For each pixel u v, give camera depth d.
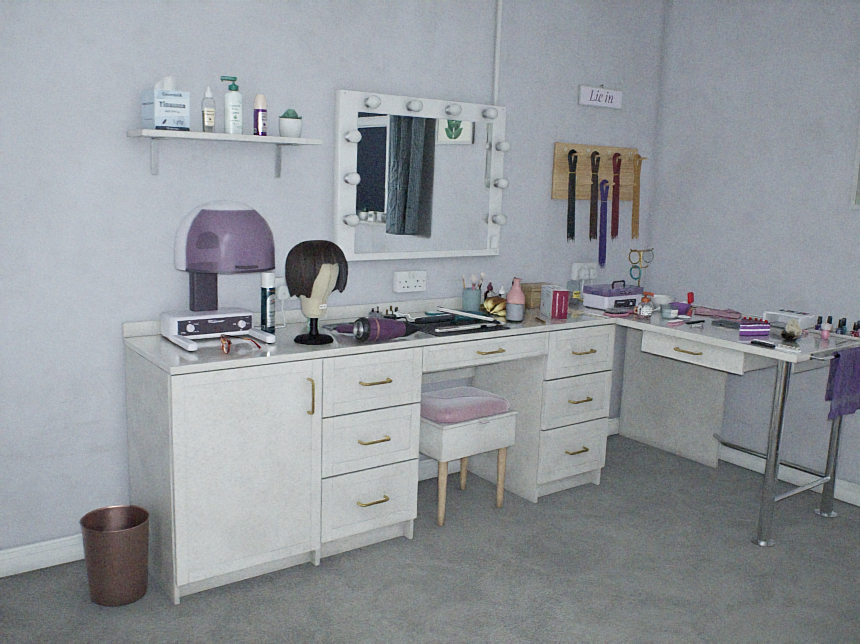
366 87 3.084
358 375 2.706
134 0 2.534
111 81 2.535
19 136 2.404
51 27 2.405
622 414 4.283
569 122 3.749
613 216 3.906
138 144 2.618
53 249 2.516
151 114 2.507
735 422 3.891
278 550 2.628
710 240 3.927
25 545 2.599
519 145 3.590
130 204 2.634
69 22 2.432
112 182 2.589
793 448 3.654
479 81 3.400
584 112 3.796
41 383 2.559
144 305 2.717
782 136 3.581
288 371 2.542
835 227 3.420
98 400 2.677
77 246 2.557
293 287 2.648
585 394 3.405
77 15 2.442
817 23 3.406
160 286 2.739
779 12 3.541
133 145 2.609
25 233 2.459
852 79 3.308
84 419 2.659
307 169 2.995
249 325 2.767
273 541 2.614
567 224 3.739
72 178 2.514
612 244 4.064
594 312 3.551
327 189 3.058
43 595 2.478
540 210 3.731
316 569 2.727
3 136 2.378
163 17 2.596
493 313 3.369
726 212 3.843
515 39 3.477
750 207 3.739
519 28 3.481
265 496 2.570
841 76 3.344
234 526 2.521
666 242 4.138
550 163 3.720
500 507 3.295
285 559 2.722
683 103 3.987
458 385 3.609
